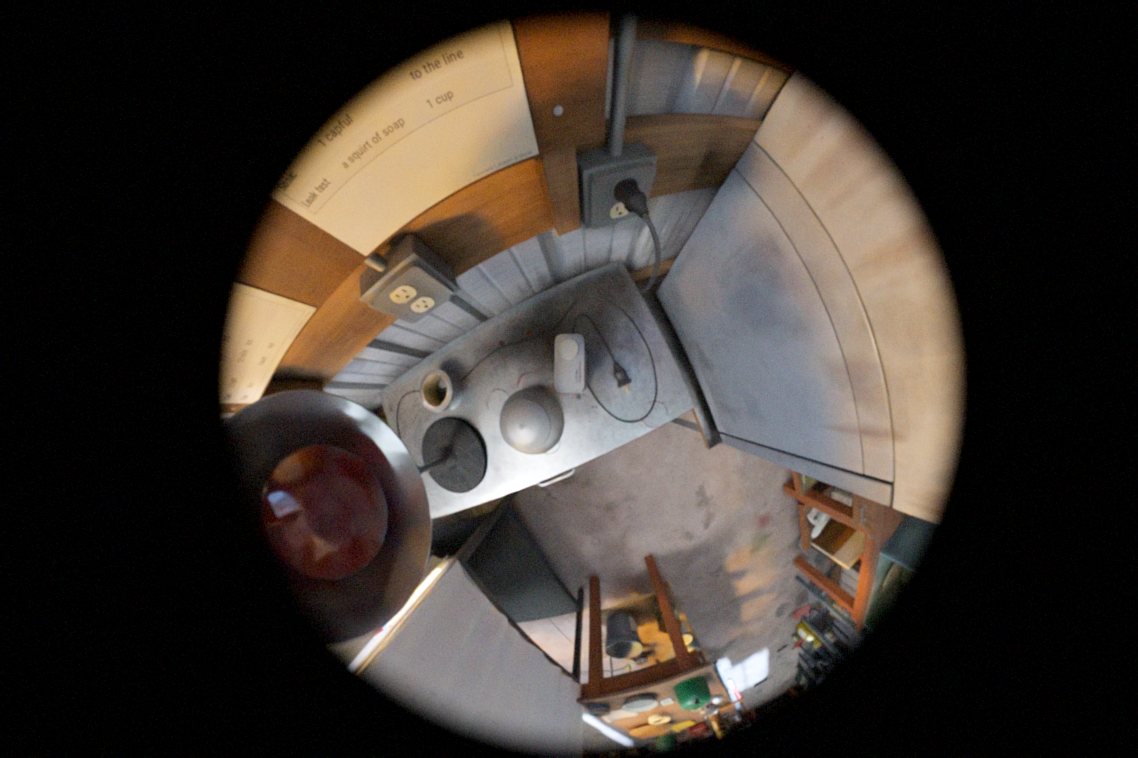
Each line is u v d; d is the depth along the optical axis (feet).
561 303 1.570
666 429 4.469
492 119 0.290
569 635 4.228
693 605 4.270
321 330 0.627
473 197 0.603
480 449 1.475
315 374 0.799
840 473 0.723
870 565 1.615
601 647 2.437
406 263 0.591
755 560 4.319
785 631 4.127
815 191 0.400
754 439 1.493
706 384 1.968
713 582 4.302
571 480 4.428
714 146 0.669
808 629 3.618
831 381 0.693
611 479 4.430
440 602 1.347
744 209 0.734
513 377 1.550
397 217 0.399
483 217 0.718
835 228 0.412
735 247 0.925
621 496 4.415
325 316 0.591
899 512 1.468
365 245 0.400
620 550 4.361
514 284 1.500
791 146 0.363
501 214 0.750
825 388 0.737
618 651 2.712
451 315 1.434
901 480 0.378
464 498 1.513
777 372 1.037
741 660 4.085
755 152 0.496
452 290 0.860
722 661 4.106
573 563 4.345
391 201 0.345
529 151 0.422
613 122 0.449
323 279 0.375
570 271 1.683
